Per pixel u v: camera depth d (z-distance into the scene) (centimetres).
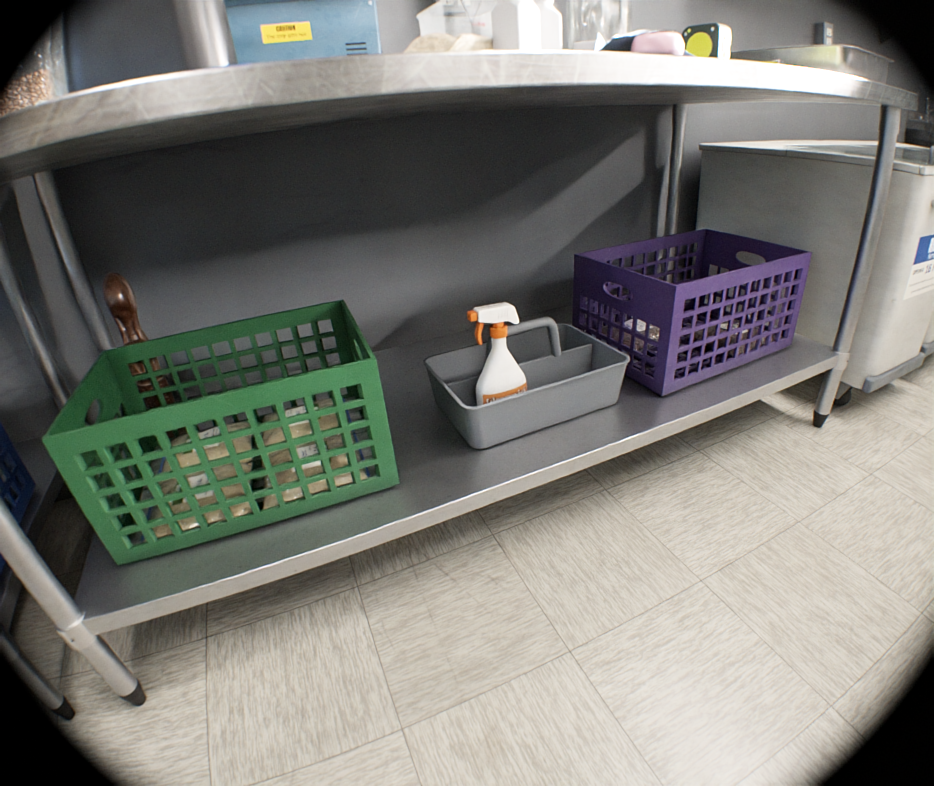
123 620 63.8
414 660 79.1
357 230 126.7
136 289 110.5
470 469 87.1
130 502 66.5
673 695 69.5
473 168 132.3
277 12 87.7
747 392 102.6
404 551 101.2
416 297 141.5
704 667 72.9
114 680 66.5
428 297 143.1
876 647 69.6
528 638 81.3
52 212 89.5
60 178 94.1
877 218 97.7
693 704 67.8
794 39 157.1
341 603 90.5
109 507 66.1
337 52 95.4
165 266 111.3
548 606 86.7
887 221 104.7
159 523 69.7
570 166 143.8
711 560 92.0
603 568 93.2
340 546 74.1
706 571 89.8
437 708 71.4
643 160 153.3
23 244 95.7
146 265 109.4
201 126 56.3
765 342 114.1
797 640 74.2
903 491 100.6
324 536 75.0
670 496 109.2
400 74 46.9
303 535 75.4
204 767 63.0
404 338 145.5
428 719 69.9
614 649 77.8
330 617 87.7
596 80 55.3
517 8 53.1
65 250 93.5
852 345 122.1
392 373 124.0
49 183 87.2
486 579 93.3
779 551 91.6
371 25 95.5
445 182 130.8
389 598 90.9
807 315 133.2
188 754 64.6
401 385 117.8
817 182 119.2
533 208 144.8
